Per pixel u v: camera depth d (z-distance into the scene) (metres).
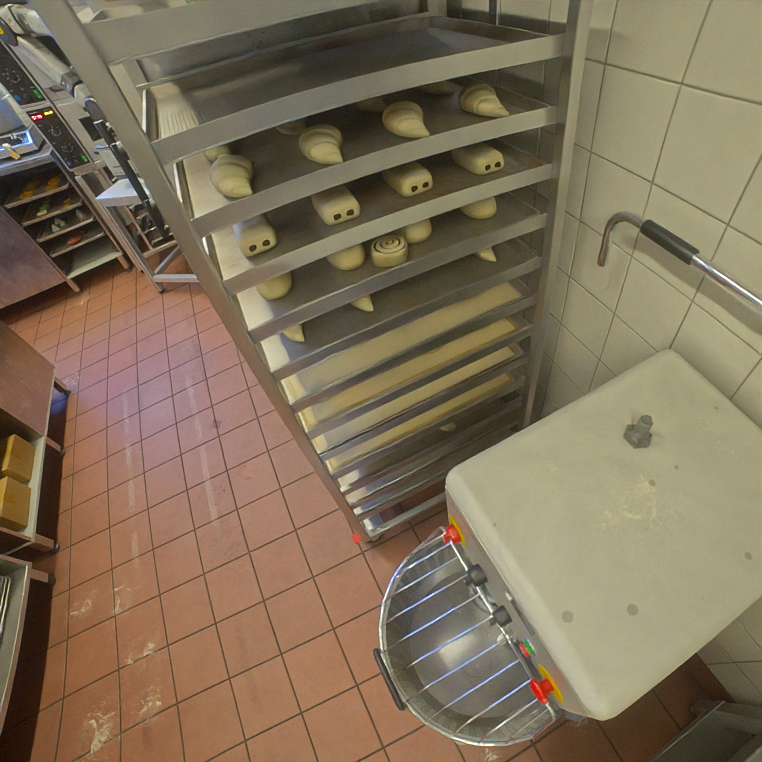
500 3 0.715
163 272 2.787
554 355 1.167
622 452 0.597
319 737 1.126
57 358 2.368
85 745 1.158
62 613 1.414
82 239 2.618
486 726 0.829
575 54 0.521
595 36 0.581
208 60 0.683
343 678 1.227
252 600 1.403
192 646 1.315
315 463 0.928
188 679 1.250
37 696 1.253
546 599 0.491
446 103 0.709
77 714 1.210
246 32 0.678
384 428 1.003
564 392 1.201
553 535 0.538
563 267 0.953
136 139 0.376
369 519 1.426
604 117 0.643
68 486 1.771
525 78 0.757
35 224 2.507
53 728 1.194
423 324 0.925
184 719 1.178
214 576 1.466
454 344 1.017
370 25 0.731
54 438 1.964
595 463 0.592
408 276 0.716
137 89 0.639
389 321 0.770
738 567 0.475
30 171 2.567
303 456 1.747
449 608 1.031
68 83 1.708
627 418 0.630
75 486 1.767
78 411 2.061
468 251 0.738
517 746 1.063
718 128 0.489
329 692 1.203
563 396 1.216
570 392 1.170
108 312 2.590
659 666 0.427
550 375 1.235
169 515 1.636
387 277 0.697
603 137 0.667
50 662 1.313
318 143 0.566
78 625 1.382
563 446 0.615
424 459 1.294
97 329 2.491
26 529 1.467
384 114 0.605
